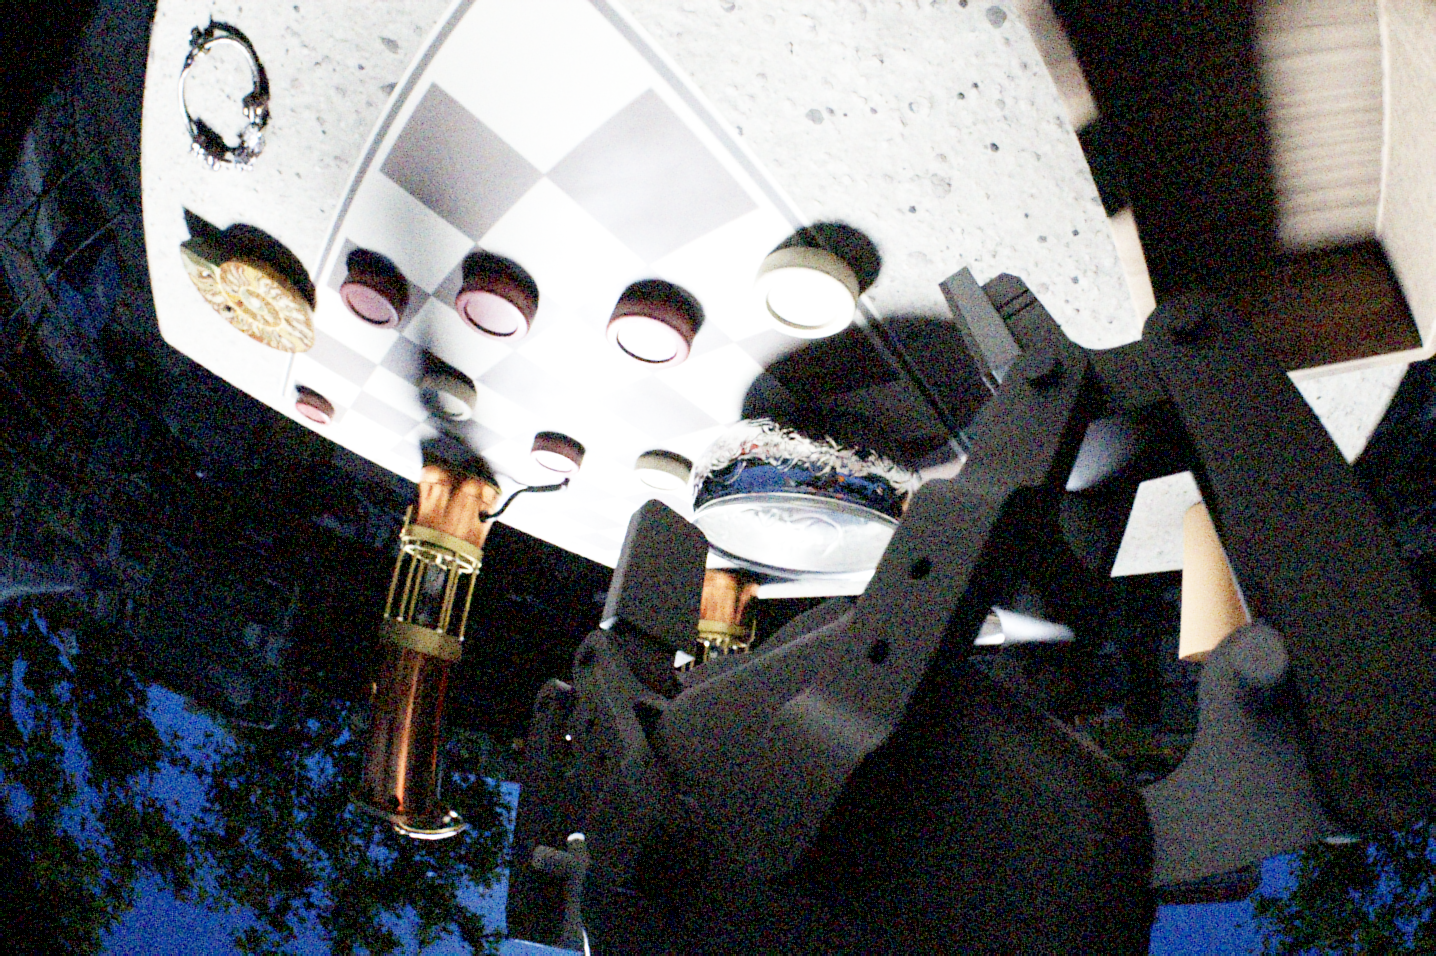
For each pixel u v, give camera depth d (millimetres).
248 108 68
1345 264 119
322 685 1210
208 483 1224
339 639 1302
